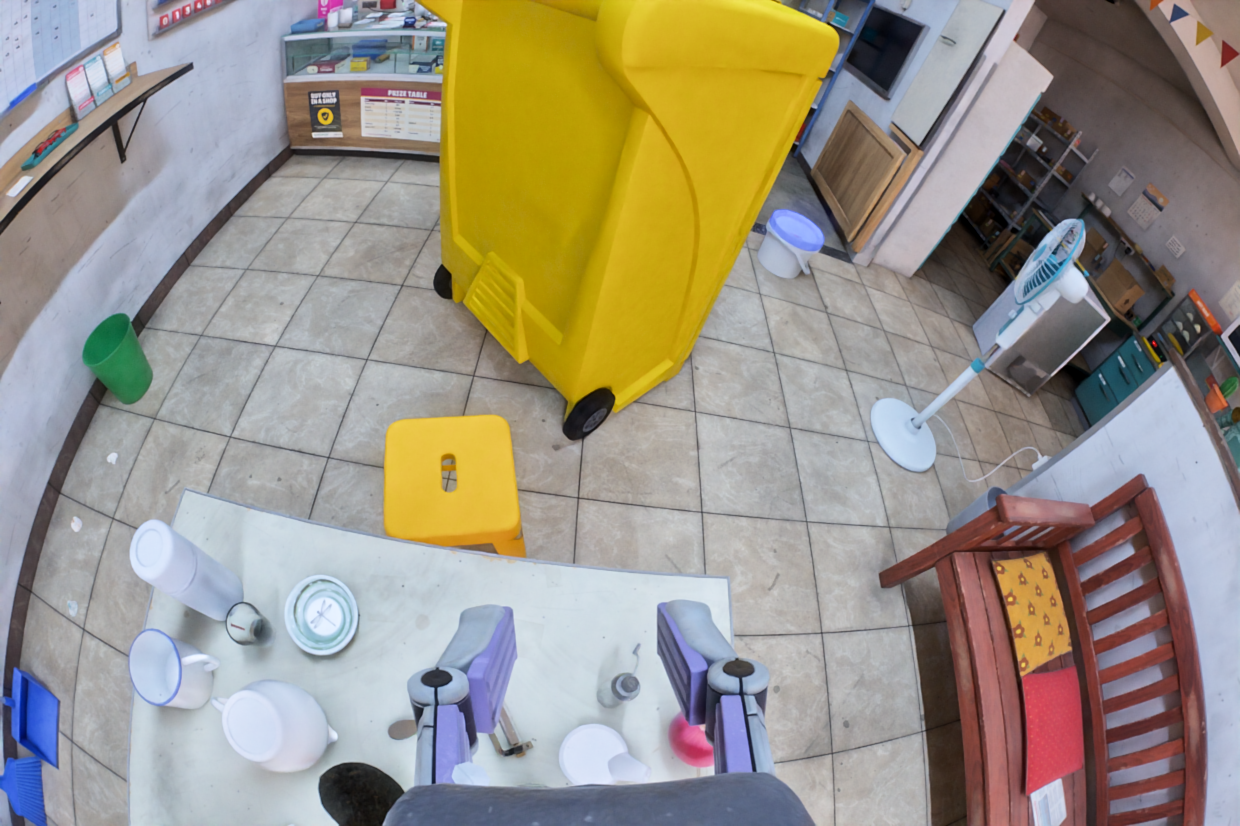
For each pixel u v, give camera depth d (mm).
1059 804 800
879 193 2482
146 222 1113
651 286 1214
